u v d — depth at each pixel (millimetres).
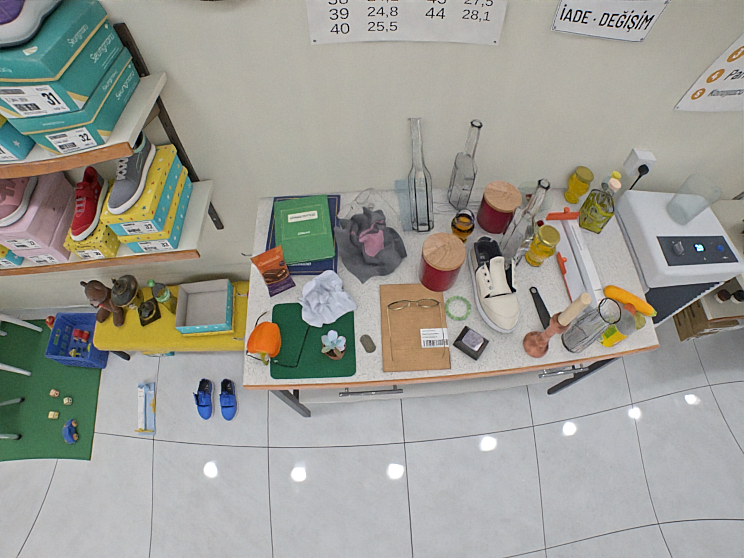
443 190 1197
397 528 1414
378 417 1644
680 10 645
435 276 961
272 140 984
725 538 1325
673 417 1569
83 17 516
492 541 1367
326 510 1451
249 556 1335
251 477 1509
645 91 822
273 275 937
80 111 524
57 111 516
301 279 1054
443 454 1564
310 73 806
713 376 1658
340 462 1551
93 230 880
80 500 1397
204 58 723
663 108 868
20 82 469
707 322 1556
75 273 1489
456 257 938
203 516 1408
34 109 507
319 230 1095
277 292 1025
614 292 988
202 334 1486
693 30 680
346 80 834
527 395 1674
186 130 907
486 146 1048
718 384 1636
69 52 488
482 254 1060
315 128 962
